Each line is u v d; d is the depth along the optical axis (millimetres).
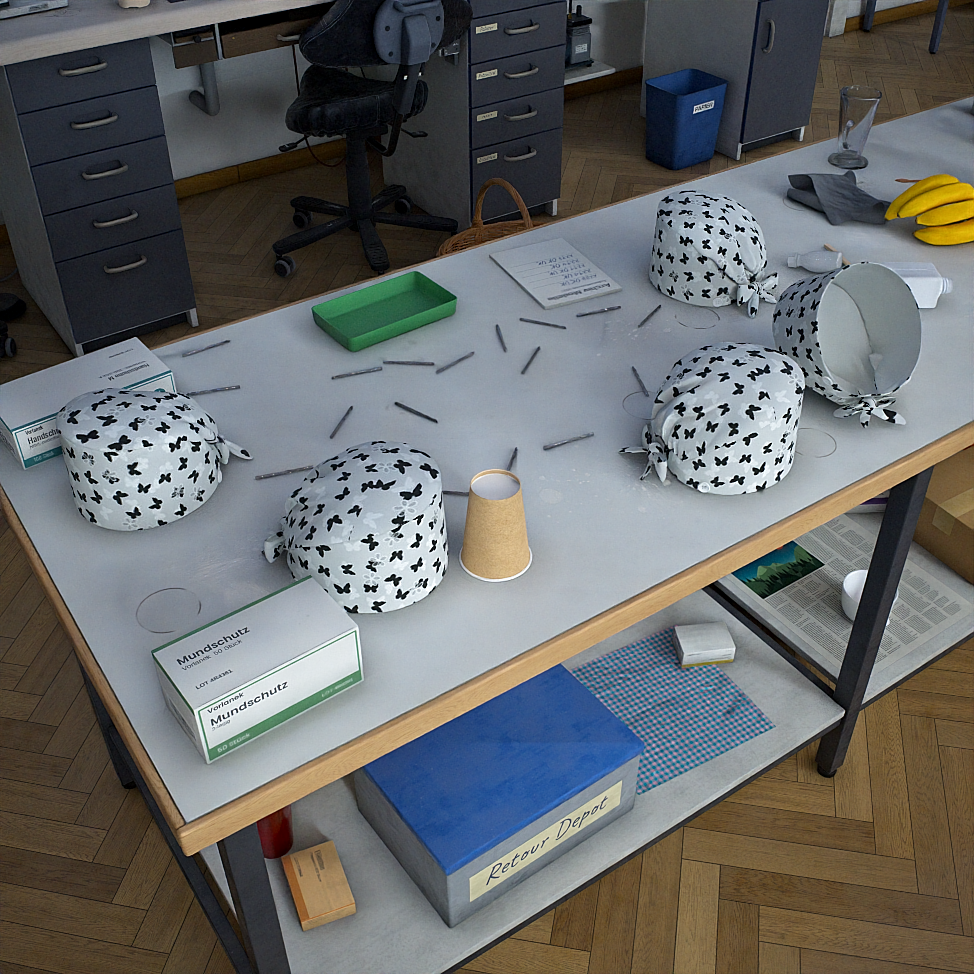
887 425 1619
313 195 4273
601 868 1801
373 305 1886
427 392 1686
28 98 2856
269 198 4255
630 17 5045
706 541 1423
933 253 2038
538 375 1722
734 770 1943
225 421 1629
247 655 1158
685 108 4275
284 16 3356
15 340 3461
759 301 1899
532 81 3728
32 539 1429
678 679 2105
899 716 2299
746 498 1490
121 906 1969
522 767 1742
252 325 1840
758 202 2205
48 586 1362
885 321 1676
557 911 1963
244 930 1347
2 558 2680
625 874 2020
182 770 1149
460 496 1494
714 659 2124
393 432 1607
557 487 1509
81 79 2907
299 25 3186
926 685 2364
